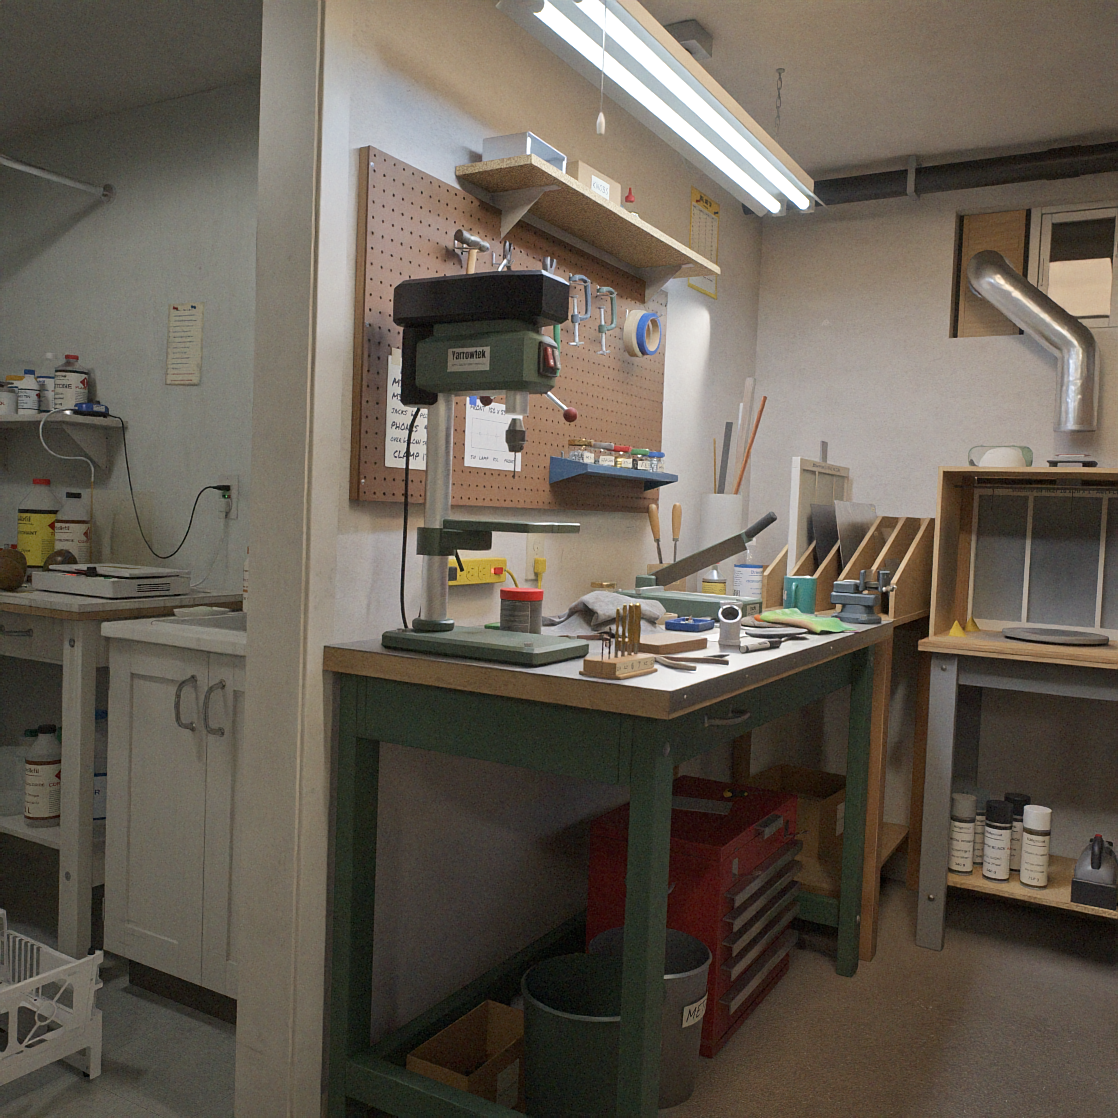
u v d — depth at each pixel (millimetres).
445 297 1640
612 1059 1646
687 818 2276
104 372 2923
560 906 2471
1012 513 2885
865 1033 2233
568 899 2504
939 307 3124
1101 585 2762
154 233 2807
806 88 2536
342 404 1724
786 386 3366
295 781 1680
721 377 3164
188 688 2114
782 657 1795
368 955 1769
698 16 2194
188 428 2754
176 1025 2153
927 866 2691
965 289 3146
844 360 3270
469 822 2118
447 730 1615
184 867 2130
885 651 2562
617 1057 1648
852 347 3257
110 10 2270
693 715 1644
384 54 1765
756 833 2262
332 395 1686
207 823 2093
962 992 2449
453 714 1608
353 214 1721
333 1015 1744
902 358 3181
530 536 2249
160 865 2179
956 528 2882
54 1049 1854
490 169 1912
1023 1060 2145
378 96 1757
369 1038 1784
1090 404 2816
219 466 2698
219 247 2682
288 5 1655
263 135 1688
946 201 3108
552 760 1520
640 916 1451
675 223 2814
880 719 2571
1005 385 3036
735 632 1904
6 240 3142
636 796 1451
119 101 2792
